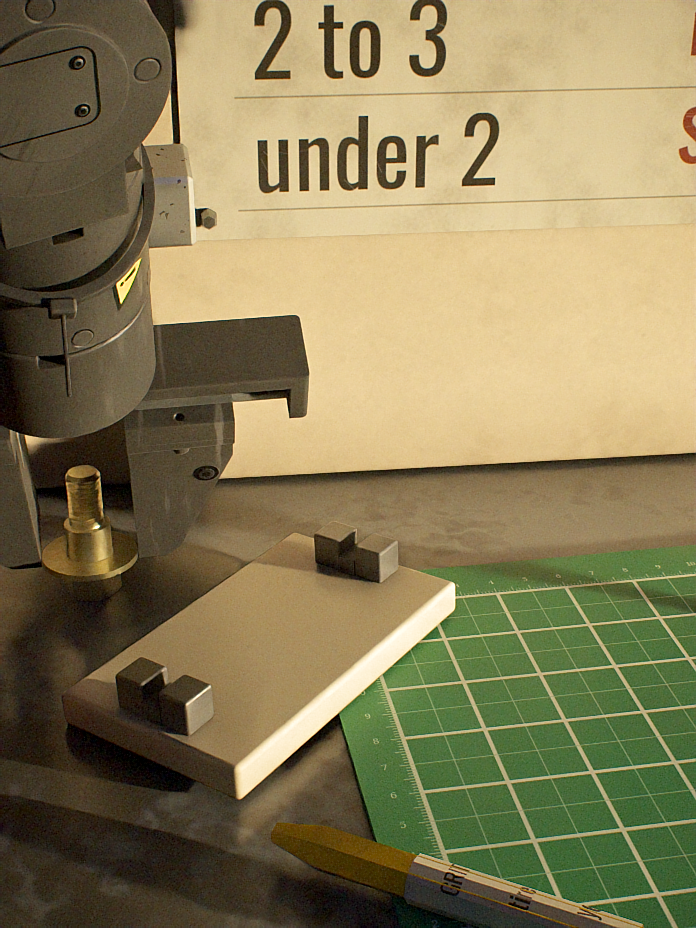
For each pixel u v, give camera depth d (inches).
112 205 13.56
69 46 11.77
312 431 22.60
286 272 21.38
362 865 14.05
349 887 14.48
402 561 20.56
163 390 16.70
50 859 14.85
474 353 22.36
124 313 15.09
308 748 16.57
